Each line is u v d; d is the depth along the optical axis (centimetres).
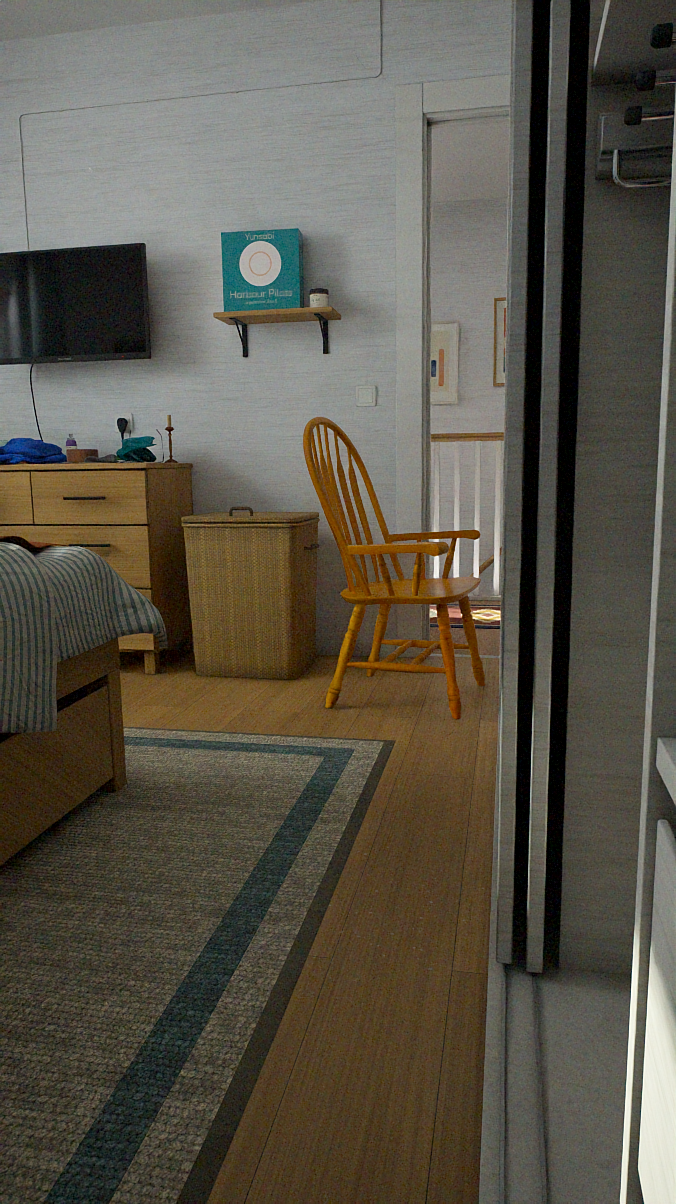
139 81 317.8
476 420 550.4
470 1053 108.4
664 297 95.8
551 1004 104.6
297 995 120.9
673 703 45.6
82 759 181.5
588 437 100.0
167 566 316.2
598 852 108.3
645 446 98.9
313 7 301.3
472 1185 88.4
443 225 534.0
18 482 305.3
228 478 337.4
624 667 103.7
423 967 127.3
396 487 323.4
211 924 139.2
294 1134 95.5
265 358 326.2
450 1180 89.1
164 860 162.2
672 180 42.5
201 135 316.7
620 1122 85.6
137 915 142.3
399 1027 113.7
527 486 184.9
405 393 316.6
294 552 292.2
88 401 343.5
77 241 333.0
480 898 147.4
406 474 321.7
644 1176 48.0
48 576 168.4
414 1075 104.6
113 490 298.6
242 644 302.2
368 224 310.3
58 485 302.4
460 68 295.3
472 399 548.6
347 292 315.9
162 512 310.6
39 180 331.9
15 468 304.1
